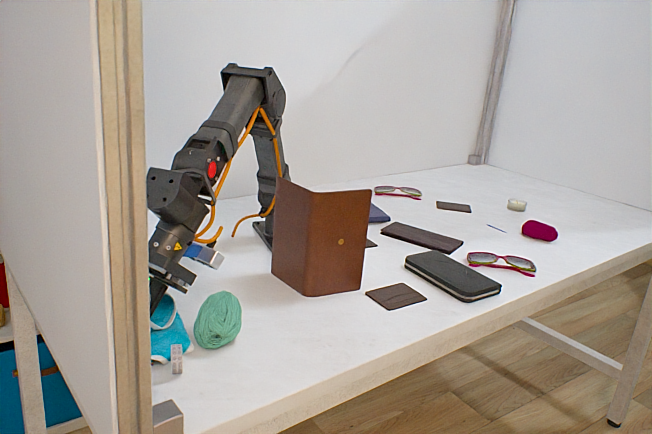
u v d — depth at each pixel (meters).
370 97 1.778
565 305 2.790
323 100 1.662
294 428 1.796
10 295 1.230
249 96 0.947
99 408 0.637
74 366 0.714
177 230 0.815
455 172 2.062
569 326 2.587
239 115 0.920
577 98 1.907
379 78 1.776
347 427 1.820
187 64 1.361
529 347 2.381
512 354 2.318
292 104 1.596
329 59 1.627
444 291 1.103
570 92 1.923
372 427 1.829
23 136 0.758
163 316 0.920
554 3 1.922
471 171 2.097
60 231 0.663
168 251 0.810
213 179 0.877
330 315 0.981
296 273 1.048
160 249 0.807
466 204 1.673
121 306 0.560
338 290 1.061
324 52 1.608
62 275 0.690
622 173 1.825
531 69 2.025
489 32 2.046
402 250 1.296
